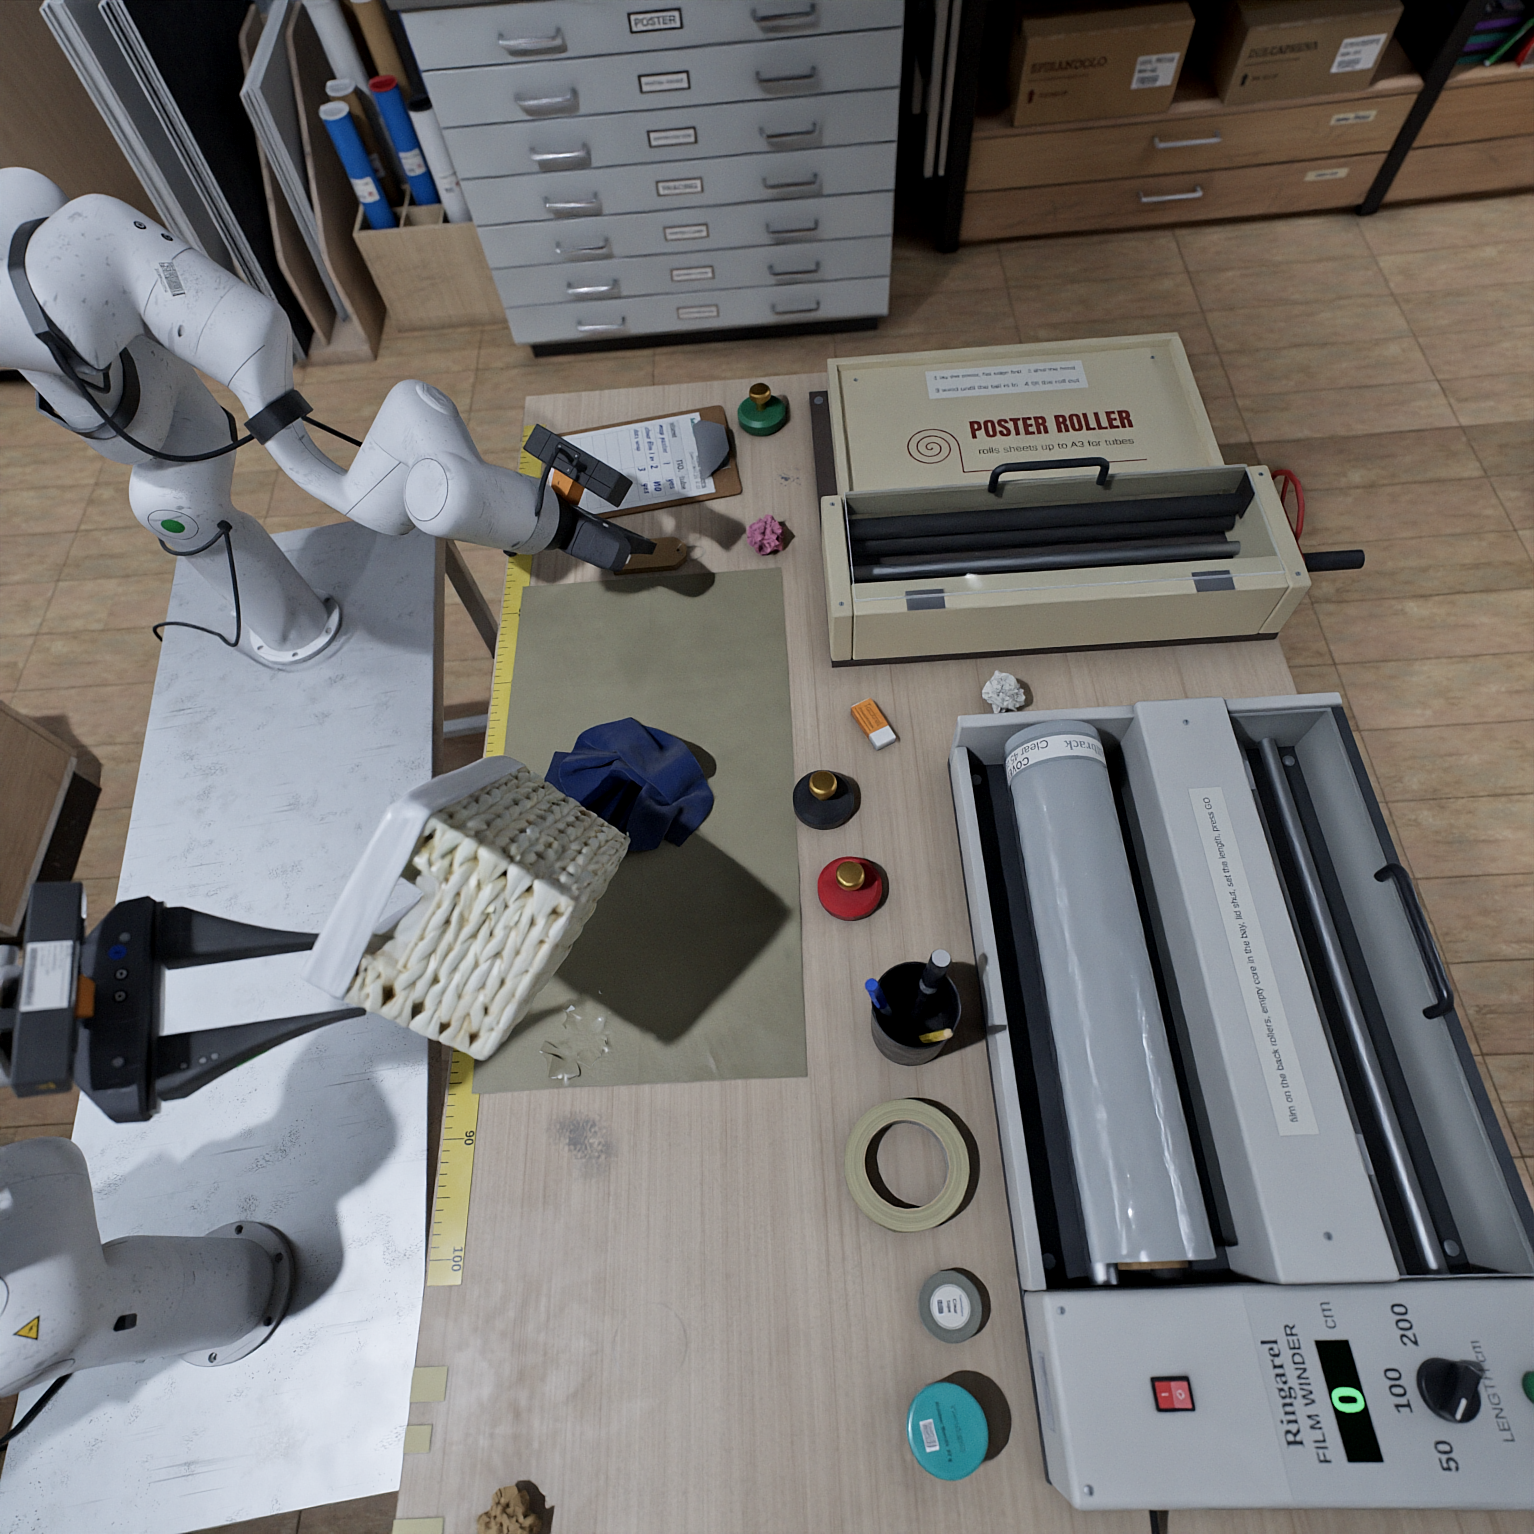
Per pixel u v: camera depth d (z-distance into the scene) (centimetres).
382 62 238.3
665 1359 78.3
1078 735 87.3
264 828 118.6
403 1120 101.3
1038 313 264.6
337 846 116.7
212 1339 87.3
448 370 270.3
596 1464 75.3
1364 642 209.0
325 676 128.7
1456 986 174.5
